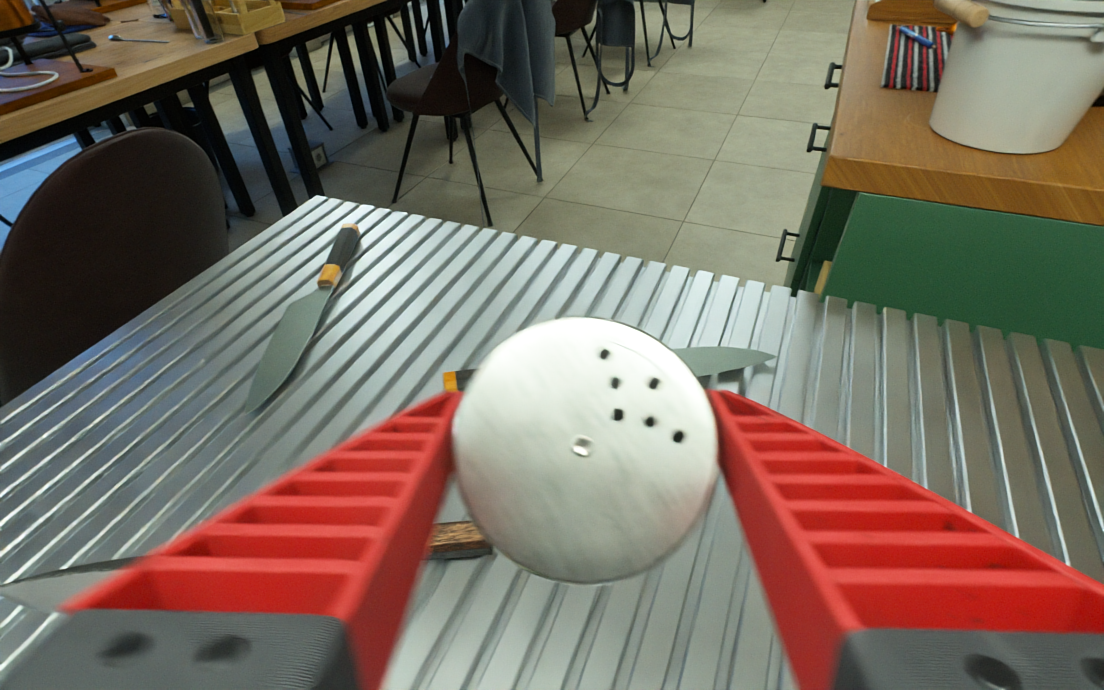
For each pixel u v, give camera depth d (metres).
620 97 3.316
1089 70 0.584
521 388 0.123
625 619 0.411
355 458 0.111
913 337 0.629
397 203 2.458
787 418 0.121
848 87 0.843
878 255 0.726
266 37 1.749
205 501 0.500
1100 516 0.456
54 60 1.487
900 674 0.061
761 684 0.377
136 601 0.081
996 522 0.455
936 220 0.673
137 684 0.063
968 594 0.074
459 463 0.122
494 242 0.800
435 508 0.114
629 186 2.487
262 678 0.063
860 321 0.643
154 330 0.683
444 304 0.698
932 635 0.065
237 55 1.671
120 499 0.506
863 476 0.098
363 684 0.076
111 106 1.454
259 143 1.892
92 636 0.069
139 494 0.509
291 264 0.779
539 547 0.117
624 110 3.160
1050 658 0.062
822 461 0.105
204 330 0.679
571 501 0.118
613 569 0.116
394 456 0.111
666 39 4.178
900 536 0.082
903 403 0.551
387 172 2.693
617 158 2.703
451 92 2.012
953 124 0.678
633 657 0.403
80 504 0.504
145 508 0.498
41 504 0.505
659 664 0.388
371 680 0.079
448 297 0.708
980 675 0.059
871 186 0.679
